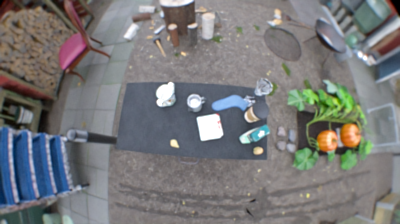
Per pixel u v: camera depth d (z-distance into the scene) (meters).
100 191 1.160
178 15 1.165
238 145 0.691
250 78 1.344
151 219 1.117
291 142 1.221
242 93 0.740
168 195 1.160
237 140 0.695
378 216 0.808
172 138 0.703
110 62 1.429
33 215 0.764
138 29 1.515
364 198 1.017
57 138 0.920
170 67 1.386
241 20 1.520
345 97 1.067
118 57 1.436
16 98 0.749
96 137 0.901
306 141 1.164
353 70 1.397
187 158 1.217
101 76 1.394
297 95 1.116
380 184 1.017
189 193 1.163
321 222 1.029
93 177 1.187
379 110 1.257
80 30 0.871
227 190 1.158
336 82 1.349
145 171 1.201
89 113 1.314
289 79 1.344
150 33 1.491
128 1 1.690
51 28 0.945
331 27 1.110
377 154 1.121
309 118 1.202
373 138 1.174
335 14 1.612
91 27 1.607
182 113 0.725
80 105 1.338
